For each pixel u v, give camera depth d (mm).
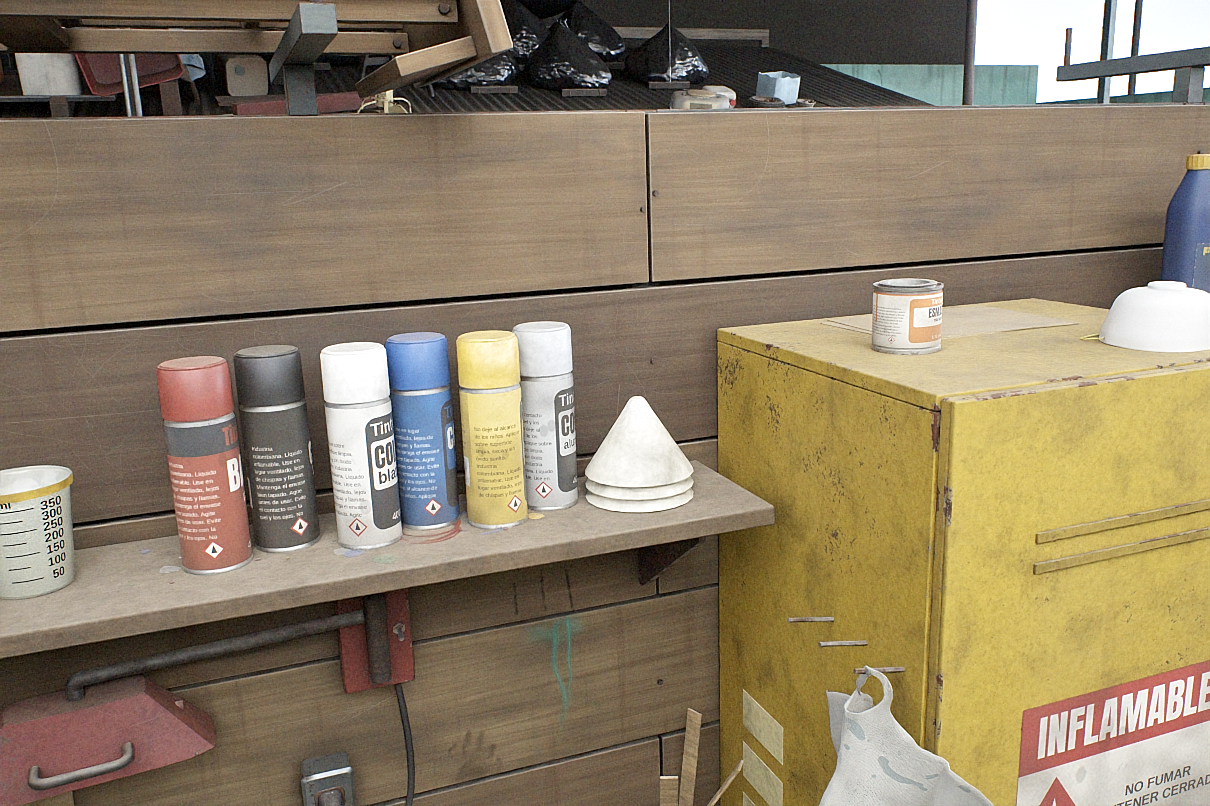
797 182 1256
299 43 878
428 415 1035
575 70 7298
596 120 1147
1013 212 1385
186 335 1040
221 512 954
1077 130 1394
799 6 11897
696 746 1312
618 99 7292
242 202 1032
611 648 1301
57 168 967
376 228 1085
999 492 892
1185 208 1350
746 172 1228
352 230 1077
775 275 1322
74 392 1013
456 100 6978
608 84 7464
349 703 1189
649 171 1184
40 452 1014
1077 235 1434
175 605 896
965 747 943
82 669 1072
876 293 1060
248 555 986
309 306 1077
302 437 1004
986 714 944
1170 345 1018
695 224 1218
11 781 949
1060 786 1001
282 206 1047
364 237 1083
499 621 1236
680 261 1221
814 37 12051
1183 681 1035
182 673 1111
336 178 1060
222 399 941
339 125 1050
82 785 973
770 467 1165
